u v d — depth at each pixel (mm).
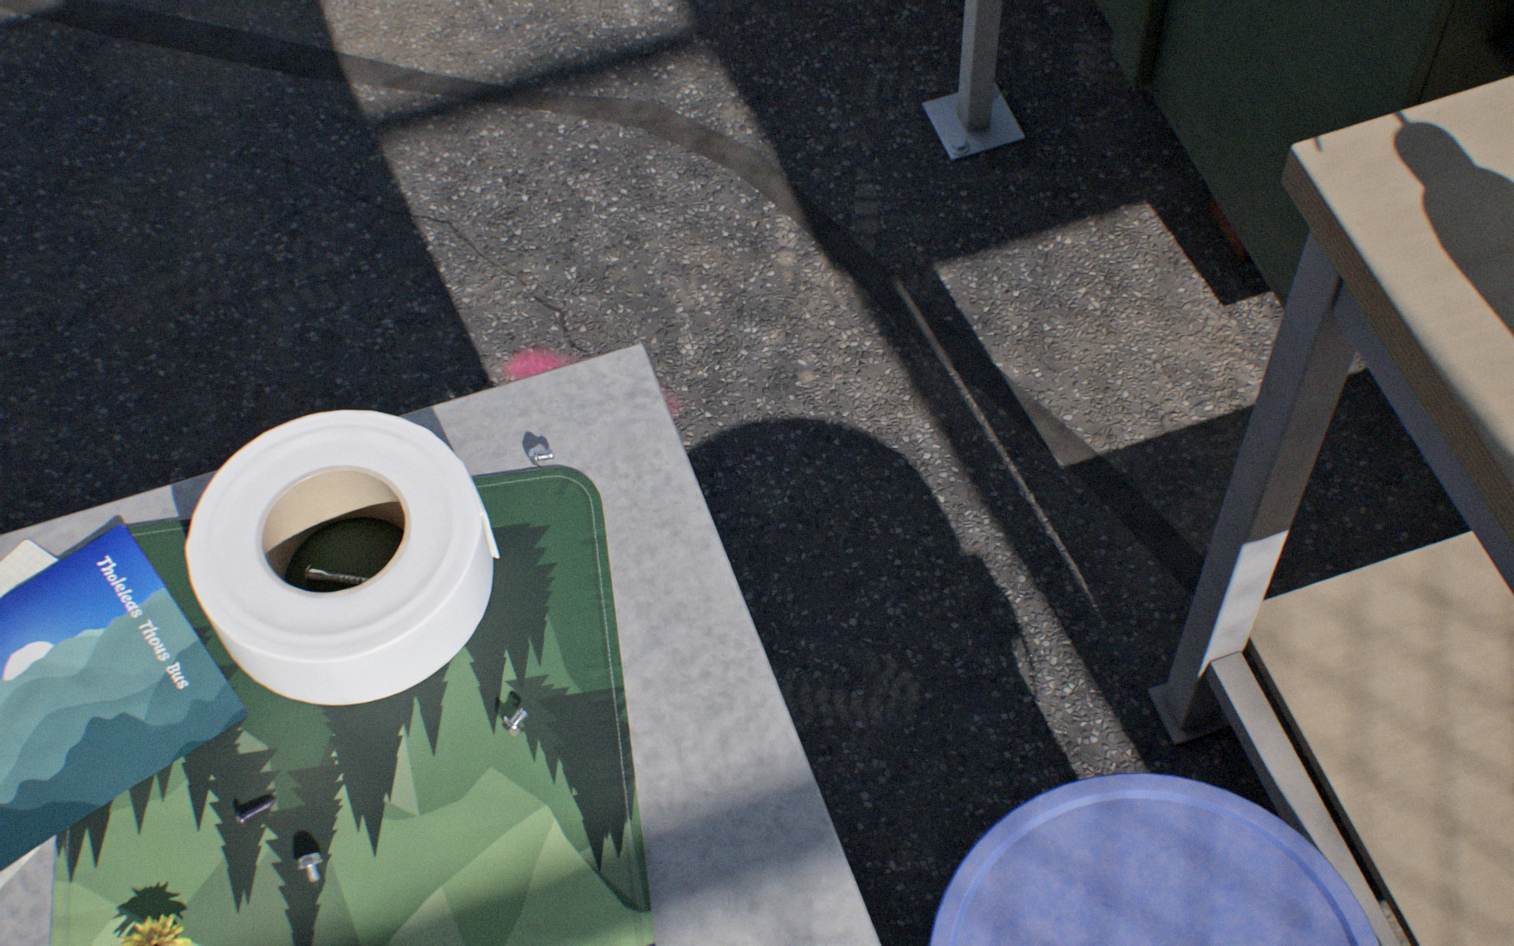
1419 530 1995
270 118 2324
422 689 1088
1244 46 1937
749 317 2156
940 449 2061
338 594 1059
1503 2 1616
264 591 1061
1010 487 2035
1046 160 2258
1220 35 1980
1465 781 1675
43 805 1059
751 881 1028
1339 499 2016
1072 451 2055
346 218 2244
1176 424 2069
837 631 1955
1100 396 2089
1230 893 1423
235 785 1062
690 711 1079
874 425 2079
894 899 1811
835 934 1013
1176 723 1887
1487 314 1200
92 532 1150
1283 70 1875
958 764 1878
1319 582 1776
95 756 1071
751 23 2381
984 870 1435
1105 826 1452
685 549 1132
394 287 2191
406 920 1020
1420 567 1781
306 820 1050
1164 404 2082
